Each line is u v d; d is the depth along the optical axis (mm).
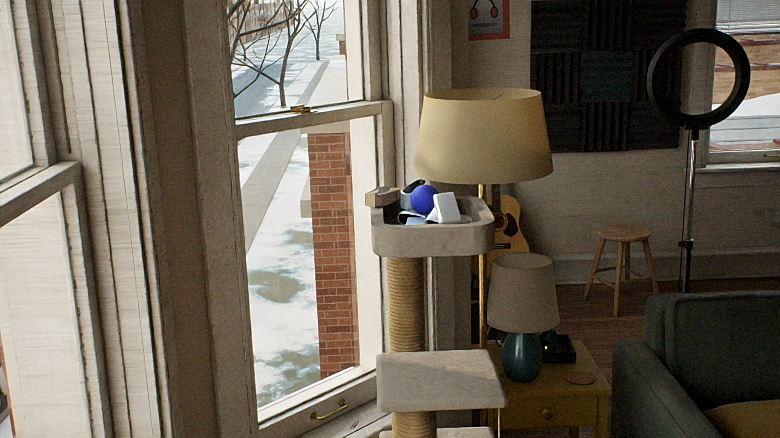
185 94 1859
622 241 4955
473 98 2415
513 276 2717
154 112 1811
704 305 2908
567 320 4952
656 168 5404
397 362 1976
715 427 2512
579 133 5296
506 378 2879
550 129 5303
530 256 2883
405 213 2094
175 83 1837
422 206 2045
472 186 5396
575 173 5396
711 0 5141
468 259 2678
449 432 2293
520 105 2138
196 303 1961
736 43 3333
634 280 5022
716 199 5465
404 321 2129
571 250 5520
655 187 5434
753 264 5567
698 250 5538
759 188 5456
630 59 5210
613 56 5186
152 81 1798
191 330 1962
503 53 5199
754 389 2908
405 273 2098
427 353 2022
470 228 1913
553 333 2972
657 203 5460
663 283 5522
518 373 2829
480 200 2141
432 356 2003
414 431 1828
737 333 2891
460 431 2297
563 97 5261
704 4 5146
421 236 1914
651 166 5399
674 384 2758
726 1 5182
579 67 5204
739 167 5374
